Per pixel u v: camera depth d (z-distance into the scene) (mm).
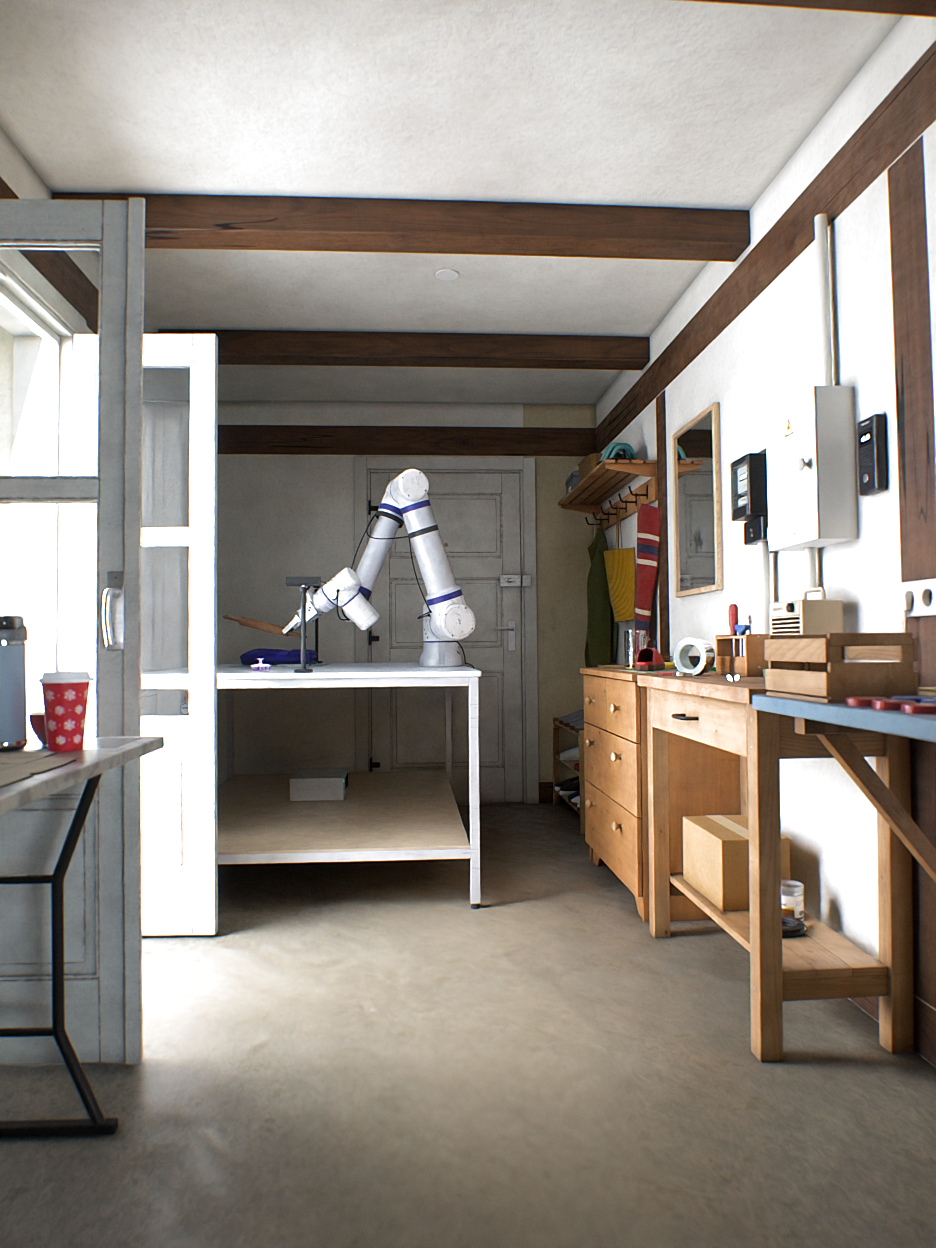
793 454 2321
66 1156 1568
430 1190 1470
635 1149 1586
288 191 2725
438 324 3885
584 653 5171
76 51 2053
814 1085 1806
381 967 2518
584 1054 1965
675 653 2740
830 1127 1645
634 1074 1869
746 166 2597
